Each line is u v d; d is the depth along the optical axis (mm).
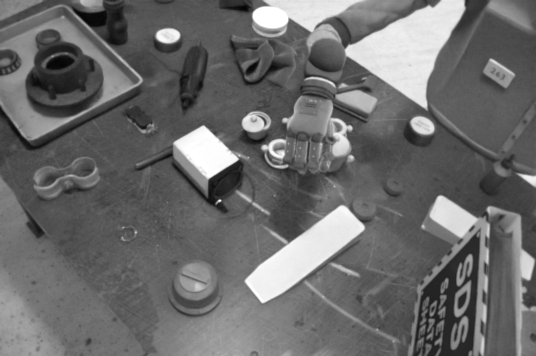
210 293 870
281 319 907
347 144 1079
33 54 1252
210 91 1236
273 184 1087
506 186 1151
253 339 879
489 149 1179
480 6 1034
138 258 950
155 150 1110
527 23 963
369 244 1021
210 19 1409
